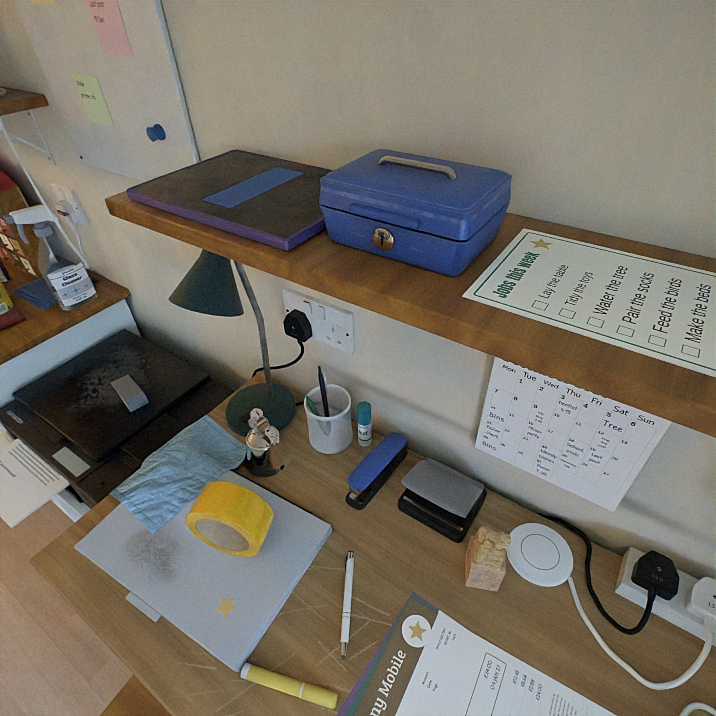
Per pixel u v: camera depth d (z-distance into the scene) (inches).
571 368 12.45
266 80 22.90
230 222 18.25
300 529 27.26
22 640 50.58
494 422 26.63
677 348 12.54
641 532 25.65
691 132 14.78
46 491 35.91
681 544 24.51
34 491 35.94
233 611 23.88
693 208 15.88
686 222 16.23
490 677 22.07
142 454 34.70
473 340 13.84
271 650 23.24
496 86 17.22
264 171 22.73
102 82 29.56
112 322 46.42
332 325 30.38
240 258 18.25
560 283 15.17
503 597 24.91
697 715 20.87
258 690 21.97
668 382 11.60
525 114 17.20
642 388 11.61
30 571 56.39
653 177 16.04
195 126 27.64
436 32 17.35
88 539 27.09
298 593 25.32
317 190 20.67
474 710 21.12
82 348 44.75
